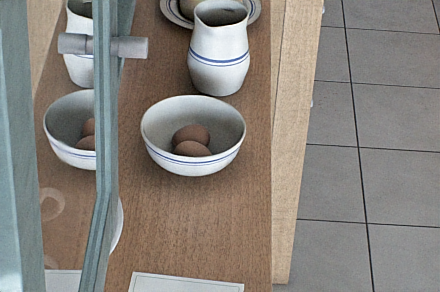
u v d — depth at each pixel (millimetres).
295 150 2420
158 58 1817
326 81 3410
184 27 1900
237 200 1538
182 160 1506
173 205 1522
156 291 1385
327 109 3287
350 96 3349
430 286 2704
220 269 1425
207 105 1623
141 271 1414
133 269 1416
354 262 2758
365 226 2871
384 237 2841
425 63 3525
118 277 1402
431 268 2756
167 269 1419
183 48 1846
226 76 1702
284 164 2446
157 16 1925
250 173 1588
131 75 1772
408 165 3091
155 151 1521
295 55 2266
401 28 3693
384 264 2759
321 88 3375
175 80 1768
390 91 3384
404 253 2796
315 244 2804
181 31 1889
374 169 3068
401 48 3590
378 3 3820
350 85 3398
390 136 3196
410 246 2818
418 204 2956
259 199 1543
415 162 3104
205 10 1718
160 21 1912
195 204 1526
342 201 2948
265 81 1780
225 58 1686
